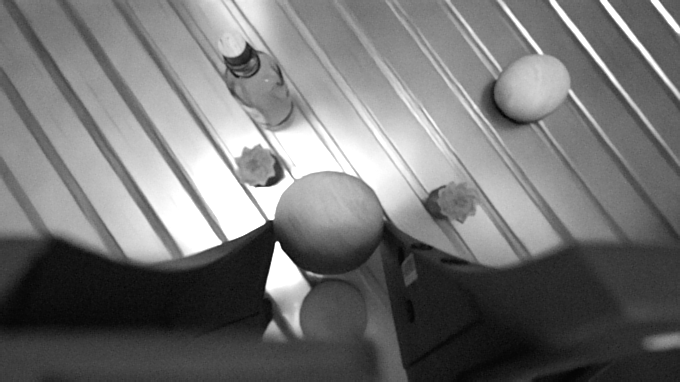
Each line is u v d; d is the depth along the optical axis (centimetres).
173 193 23.5
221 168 23.7
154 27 24.5
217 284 7.4
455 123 24.4
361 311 20.3
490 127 24.5
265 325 20.4
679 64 25.2
